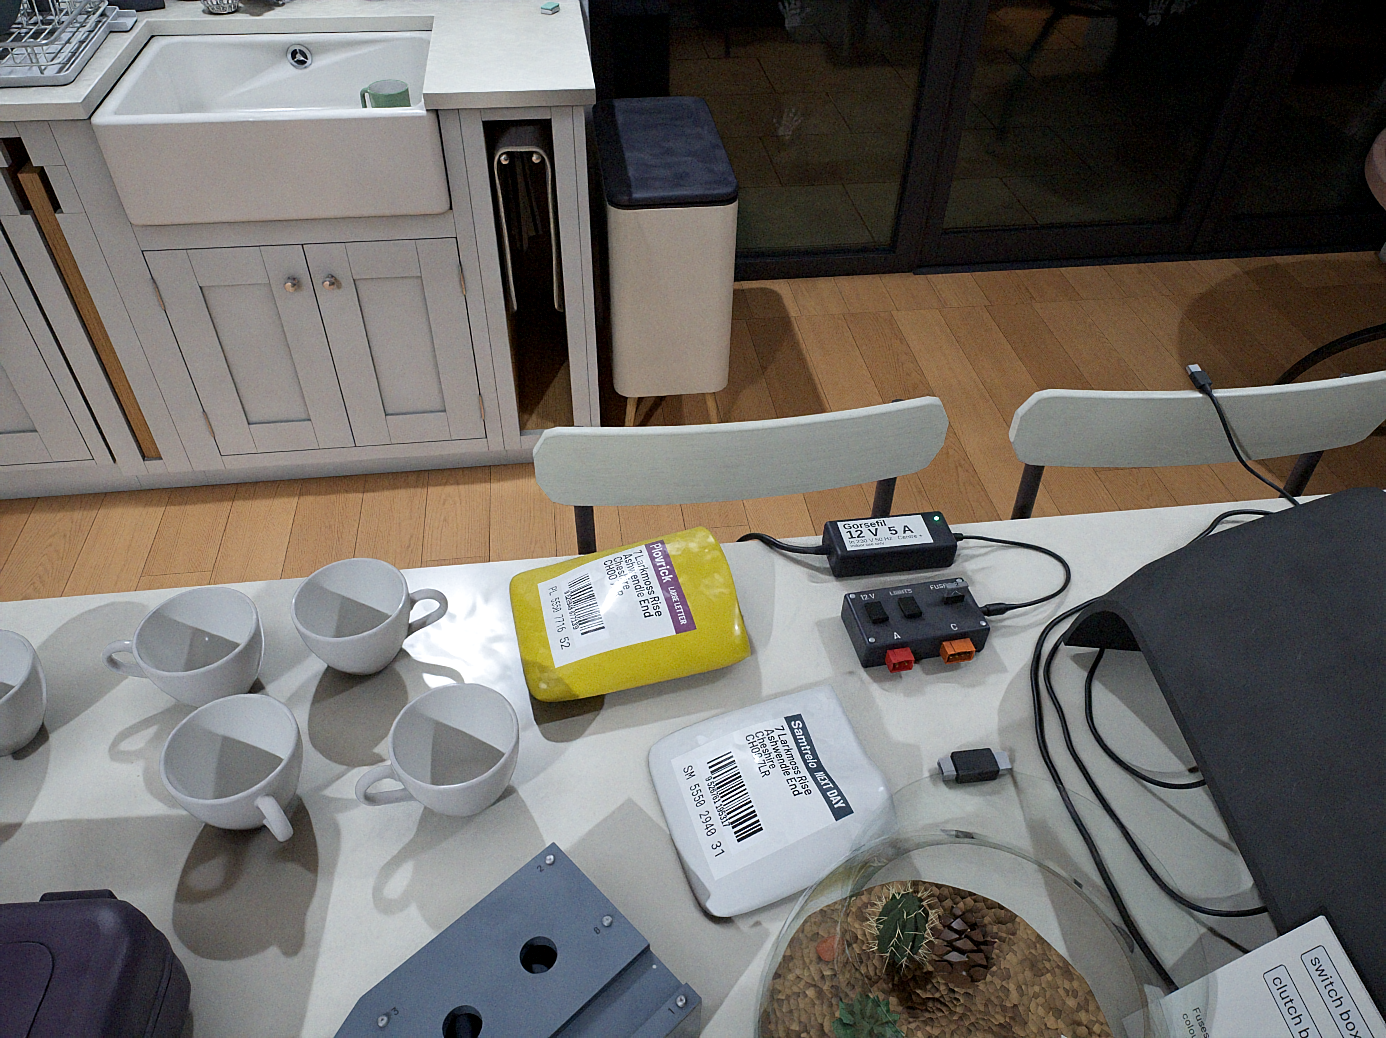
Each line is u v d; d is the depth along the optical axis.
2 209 1.832
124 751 0.767
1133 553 0.948
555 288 2.108
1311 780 0.598
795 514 2.342
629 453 0.973
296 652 0.840
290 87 2.132
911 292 3.099
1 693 0.784
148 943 0.570
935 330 2.941
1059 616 0.881
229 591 0.794
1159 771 0.772
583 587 0.849
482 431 2.315
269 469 2.368
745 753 0.737
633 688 0.820
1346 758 0.592
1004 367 2.807
